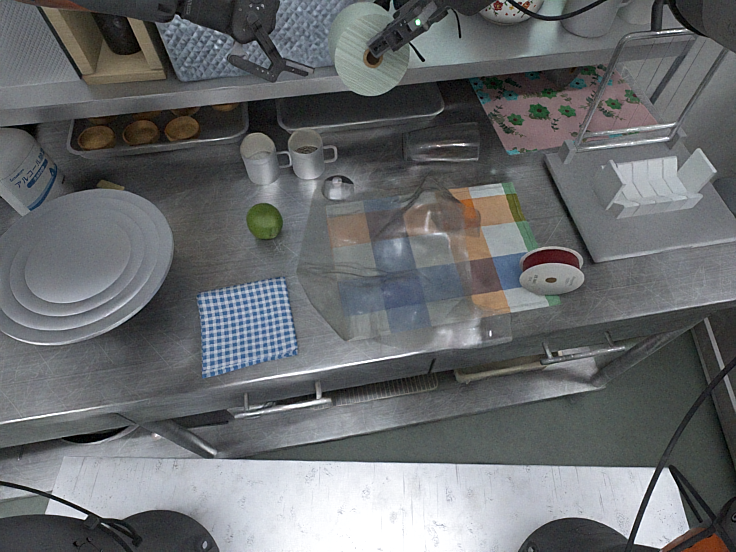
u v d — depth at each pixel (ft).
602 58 3.002
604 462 4.814
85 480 2.463
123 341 2.423
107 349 2.400
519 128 3.276
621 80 3.564
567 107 3.397
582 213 2.819
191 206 2.877
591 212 2.824
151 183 2.963
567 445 4.892
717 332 4.848
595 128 3.292
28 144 2.501
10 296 2.195
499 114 3.345
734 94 4.705
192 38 2.482
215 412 4.346
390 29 1.688
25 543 1.188
